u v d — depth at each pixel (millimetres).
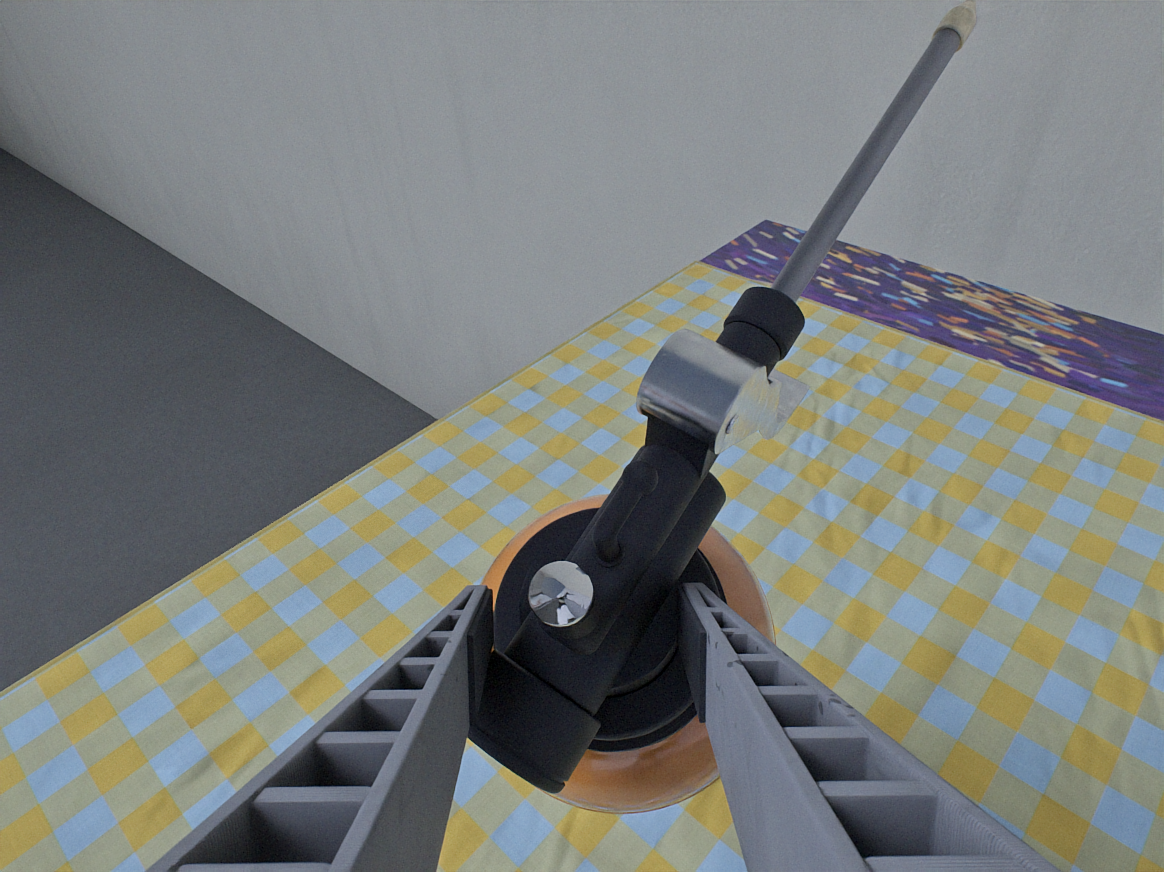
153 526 1708
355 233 1740
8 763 343
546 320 1403
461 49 1193
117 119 2456
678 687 150
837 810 68
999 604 378
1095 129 683
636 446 486
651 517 133
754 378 126
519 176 1251
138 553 1646
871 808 68
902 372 530
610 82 1027
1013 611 375
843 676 353
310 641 384
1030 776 313
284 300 2256
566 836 305
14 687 373
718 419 121
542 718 128
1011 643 361
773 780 77
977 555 403
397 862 71
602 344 579
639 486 121
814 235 155
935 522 422
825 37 803
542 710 128
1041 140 716
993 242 792
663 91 976
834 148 858
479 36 1151
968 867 58
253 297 2427
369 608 398
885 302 604
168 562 1621
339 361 2184
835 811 68
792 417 499
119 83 2281
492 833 308
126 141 2505
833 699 89
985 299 599
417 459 488
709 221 1031
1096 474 443
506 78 1157
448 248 1506
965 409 495
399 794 72
